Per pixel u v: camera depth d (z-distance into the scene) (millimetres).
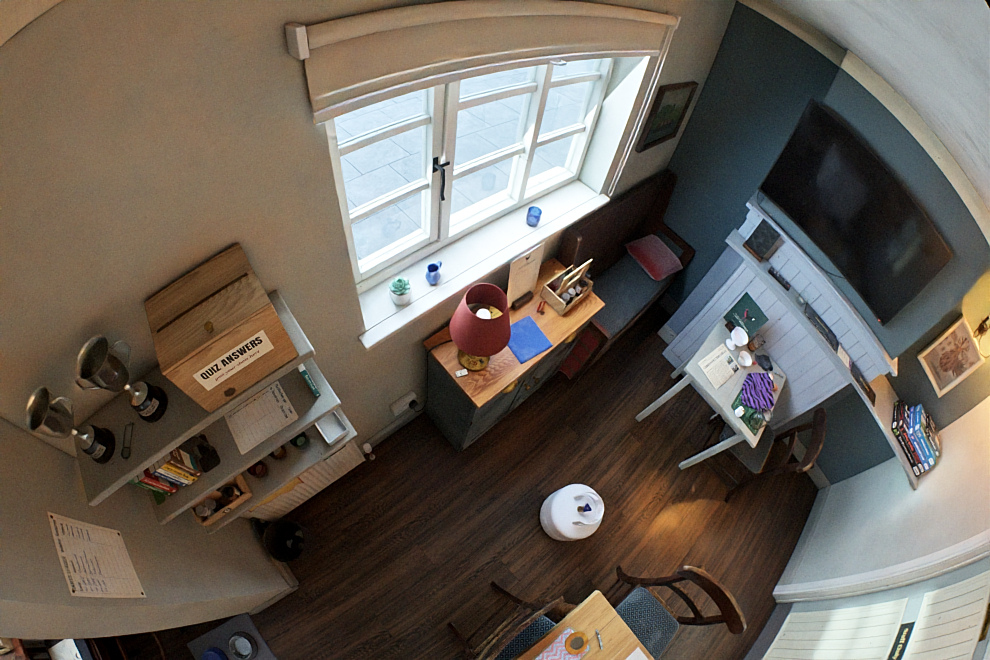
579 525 1762
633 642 1140
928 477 895
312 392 1124
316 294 1048
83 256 486
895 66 297
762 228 1638
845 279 1338
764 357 1866
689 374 1819
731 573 1866
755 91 1455
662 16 937
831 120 985
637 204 2263
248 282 681
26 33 167
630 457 2325
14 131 250
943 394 909
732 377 1804
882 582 829
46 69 236
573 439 2384
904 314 1027
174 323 626
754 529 2016
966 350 700
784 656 1184
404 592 1865
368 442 2194
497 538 2052
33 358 489
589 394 2554
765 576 1815
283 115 610
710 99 1737
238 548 1479
